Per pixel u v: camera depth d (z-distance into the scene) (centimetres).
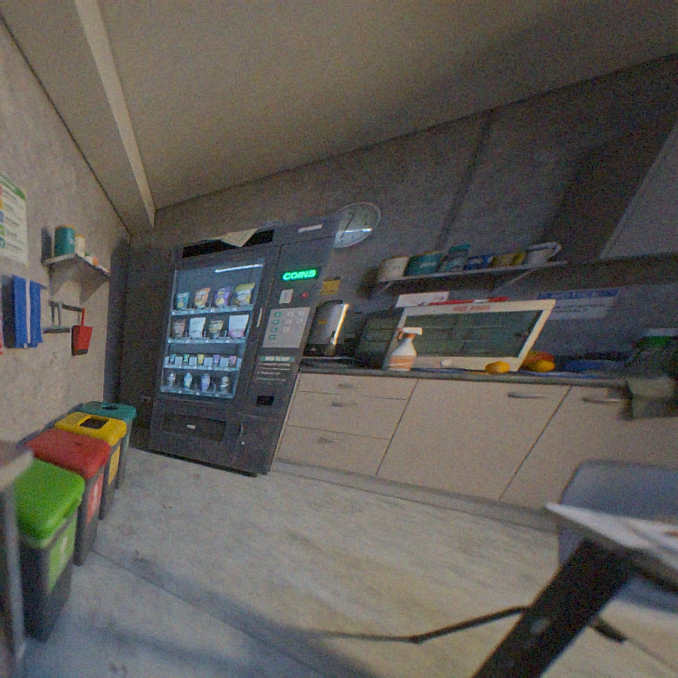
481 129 135.9
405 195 154.3
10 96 87.2
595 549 47.7
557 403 114.6
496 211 138.9
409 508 144.3
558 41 102.2
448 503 143.1
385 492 156.6
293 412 169.6
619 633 54.6
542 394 116.2
